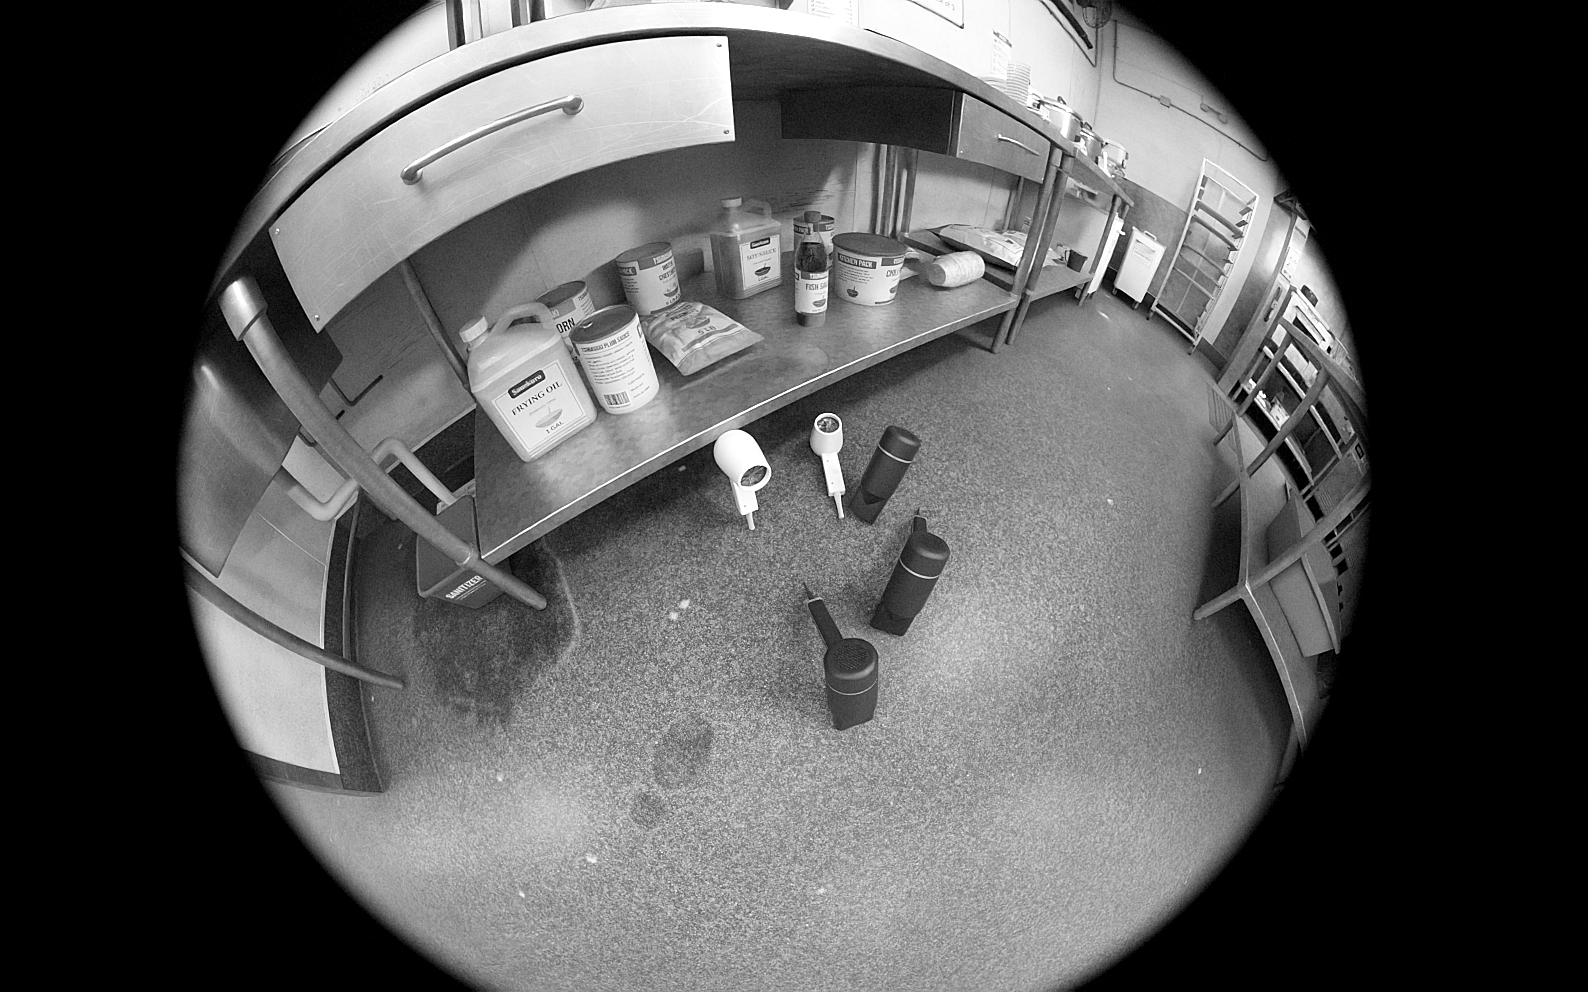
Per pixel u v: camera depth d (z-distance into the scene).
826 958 0.225
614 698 0.581
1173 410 1.051
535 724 0.529
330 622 0.461
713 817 0.447
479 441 0.652
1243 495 0.495
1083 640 0.577
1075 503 0.792
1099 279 1.525
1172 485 0.798
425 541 0.607
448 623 0.642
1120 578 0.646
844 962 0.213
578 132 0.188
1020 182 1.407
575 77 0.138
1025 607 0.648
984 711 0.532
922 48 0.604
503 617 0.668
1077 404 1.036
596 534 0.802
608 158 0.227
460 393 0.845
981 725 0.516
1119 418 0.998
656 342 0.735
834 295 0.925
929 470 0.878
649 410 0.663
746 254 0.816
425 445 0.839
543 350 0.513
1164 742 0.352
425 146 0.102
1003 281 1.093
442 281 0.593
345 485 0.402
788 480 0.875
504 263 0.690
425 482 0.665
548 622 0.669
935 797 0.443
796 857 0.394
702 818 0.444
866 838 0.409
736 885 0.355
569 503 0.544
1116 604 0.609
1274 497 0.440
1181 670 0.447
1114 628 0.575
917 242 1.318
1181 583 0.591
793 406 1.026
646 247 0.828
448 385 0.798
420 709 0.488
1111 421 0.987
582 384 0.593
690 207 0.898
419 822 0.283
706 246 1.036
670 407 0.665
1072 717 0.480
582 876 0.329
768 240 0.826
